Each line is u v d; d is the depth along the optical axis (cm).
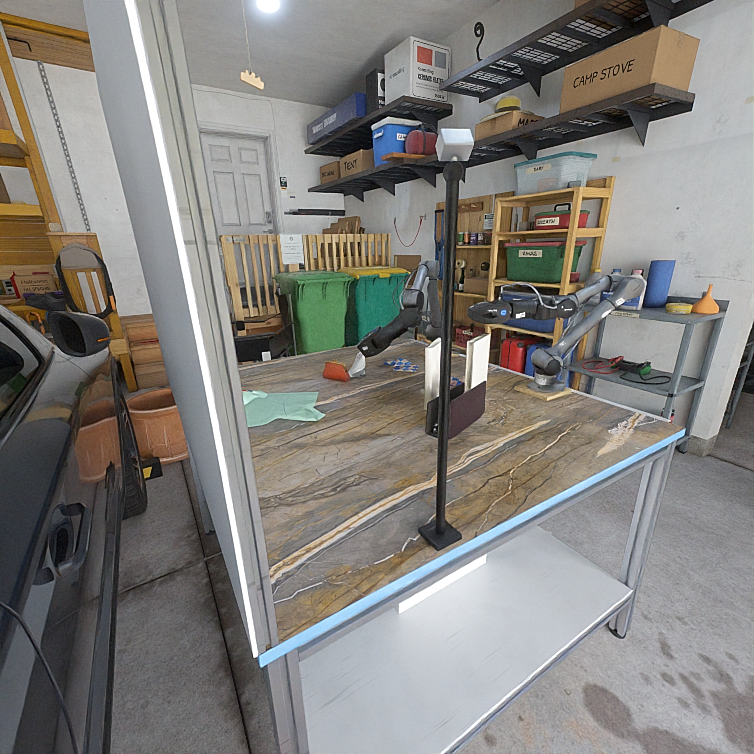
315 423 122.4
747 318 223.7
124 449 179.0
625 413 124.1
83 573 77.6
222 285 38.6
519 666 109.6
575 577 137.1
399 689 104.7
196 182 35.2
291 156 521.7
